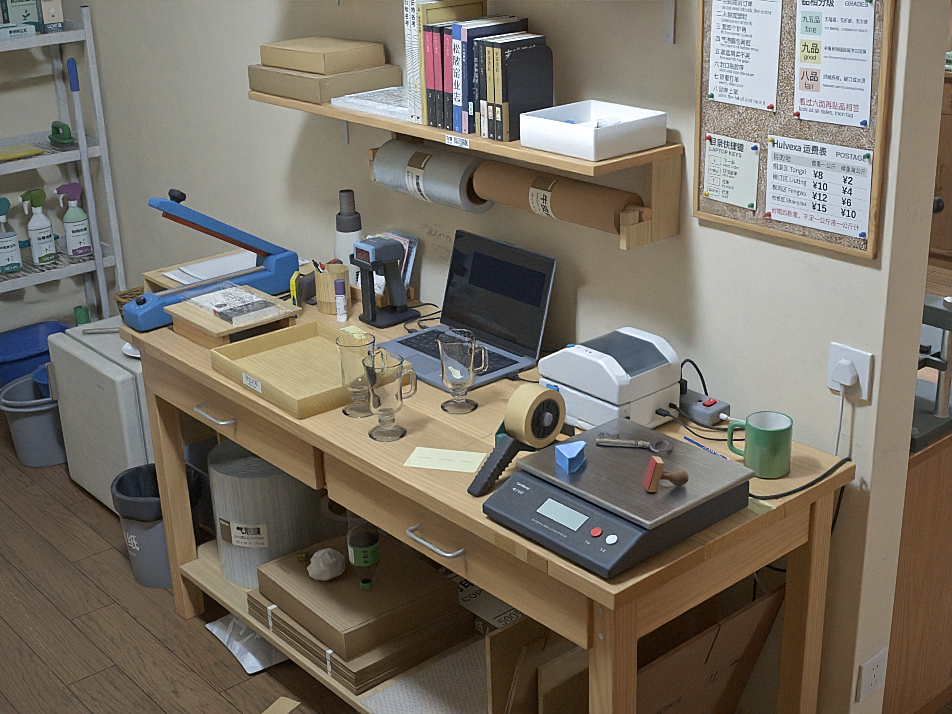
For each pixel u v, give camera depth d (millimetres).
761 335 2395
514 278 2760
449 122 2576
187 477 3466
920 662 2686
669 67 2391
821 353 2299
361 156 3223
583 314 2753
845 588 2399
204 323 2851
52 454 4128
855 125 2106
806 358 2328
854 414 2279
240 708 2941
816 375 2321
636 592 1933
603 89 2534
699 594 2116
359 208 3290
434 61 2561
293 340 2872
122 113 4190
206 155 3831
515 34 2501
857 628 2404
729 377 2483
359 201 3282
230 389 2676
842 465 2252
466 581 3018
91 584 3460
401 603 2792
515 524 2058
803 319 2310
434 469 2292
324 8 3176
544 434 2258
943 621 2706
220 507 3076
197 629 3246
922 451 2429
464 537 2193
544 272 2695
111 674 3076
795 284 2303
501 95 2437
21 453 4127
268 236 3677
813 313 2290
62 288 4676
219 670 3080
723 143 2326
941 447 2474
